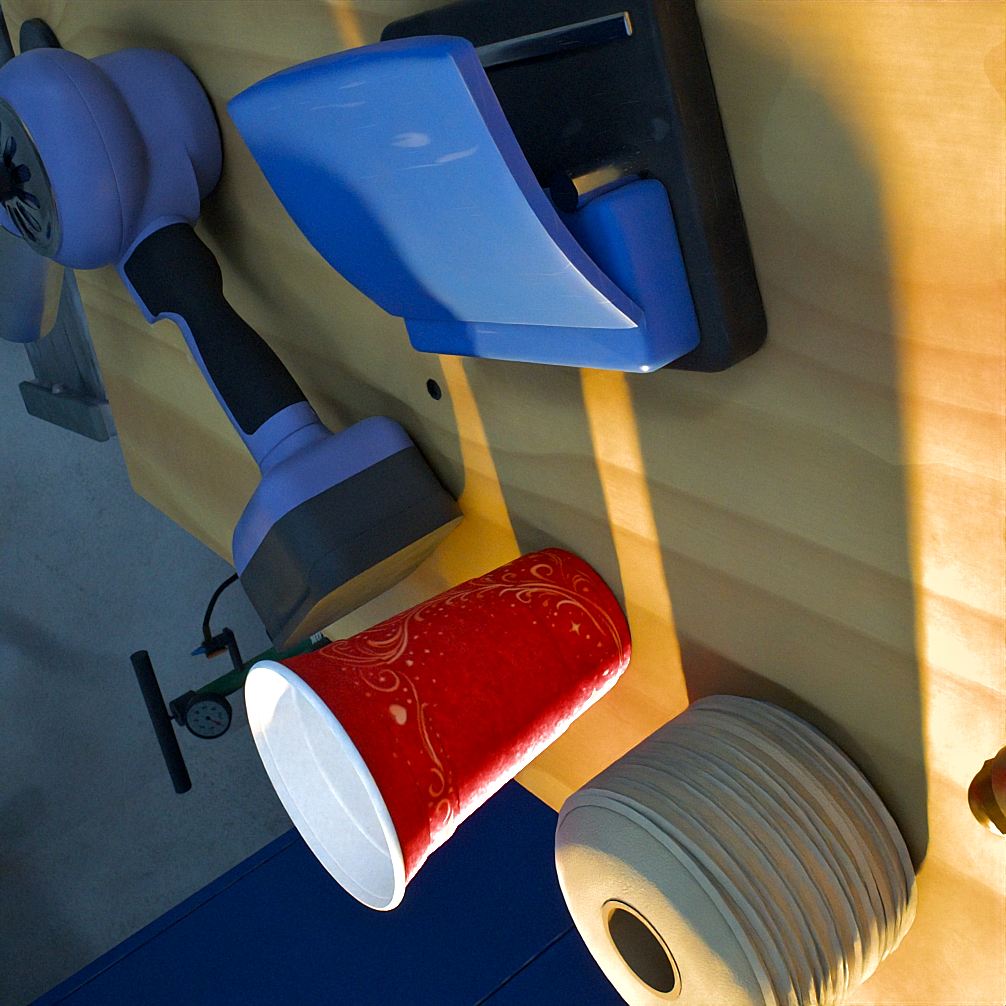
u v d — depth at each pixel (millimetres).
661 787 335
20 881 2395
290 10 445
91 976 1617
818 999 317
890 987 371
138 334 682
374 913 1639
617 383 373
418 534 444
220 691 2063
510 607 396
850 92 275
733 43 295
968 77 252
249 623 2648
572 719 404
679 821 324
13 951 2246
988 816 267
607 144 318
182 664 2568
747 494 346
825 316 302
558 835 358
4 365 2196
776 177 299
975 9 246
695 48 299
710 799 328
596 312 299
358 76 291
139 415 728
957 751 317
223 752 2636
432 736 361
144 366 692
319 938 1616
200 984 1580
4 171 491
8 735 2365
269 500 440
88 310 734
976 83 251
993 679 300
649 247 301
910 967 361
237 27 479
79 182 473
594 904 349
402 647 379
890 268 283
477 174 281
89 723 2466
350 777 414
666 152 302
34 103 473
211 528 698
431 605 400
